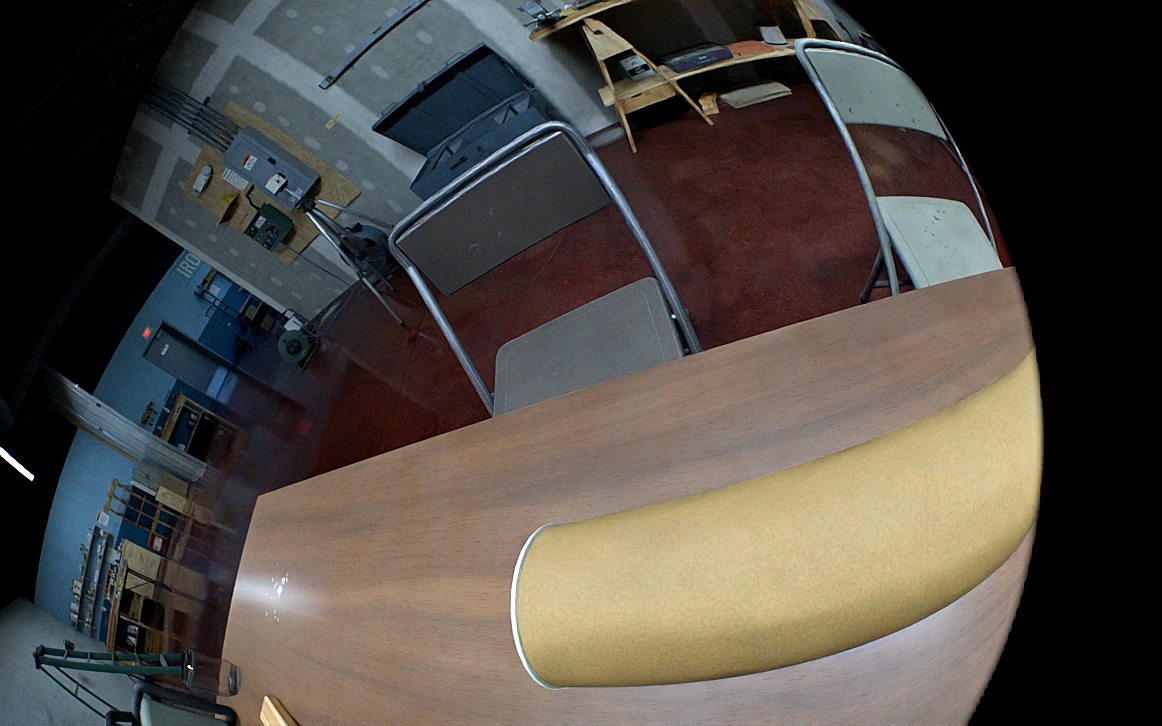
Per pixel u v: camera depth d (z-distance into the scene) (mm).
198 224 3071
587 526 181
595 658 147
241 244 3350
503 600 279
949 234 218
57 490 4658
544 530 202
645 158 1653
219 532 3494
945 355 112
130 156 2114
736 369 233
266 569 564
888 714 76
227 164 2362
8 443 3538
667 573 135
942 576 59
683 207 1344
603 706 197
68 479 4914
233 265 3606
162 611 4718
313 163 2560
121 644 4989
